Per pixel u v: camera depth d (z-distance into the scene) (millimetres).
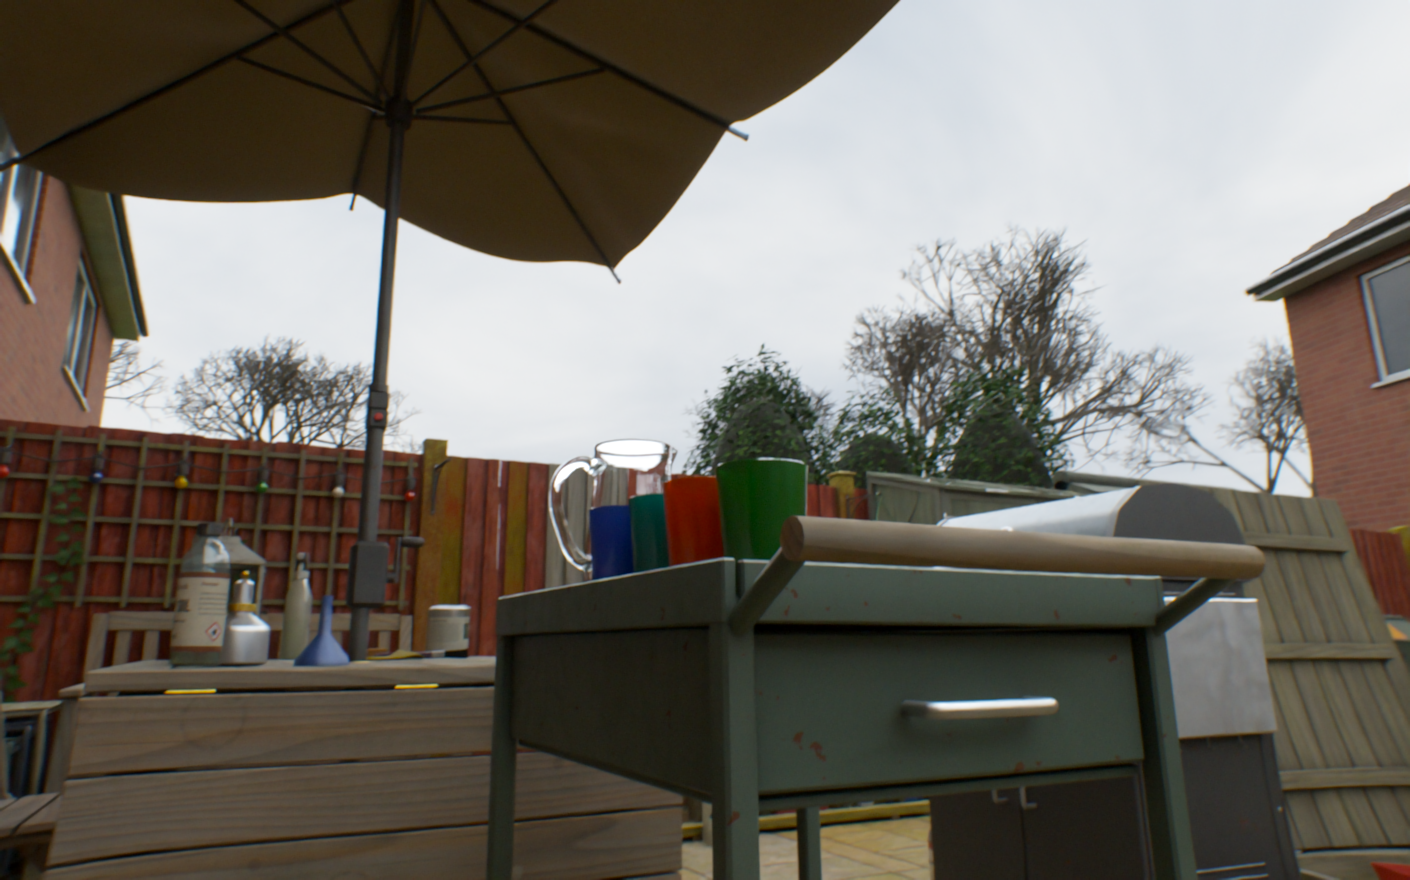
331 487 4162
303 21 2461
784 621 652
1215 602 2141
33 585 3579
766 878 3178
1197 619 2101
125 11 2238
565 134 2870
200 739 1233
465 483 4439
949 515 4842
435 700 1375
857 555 582
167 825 1196
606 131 2795
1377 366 9718
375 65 2658
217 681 1284
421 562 4236
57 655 3582
